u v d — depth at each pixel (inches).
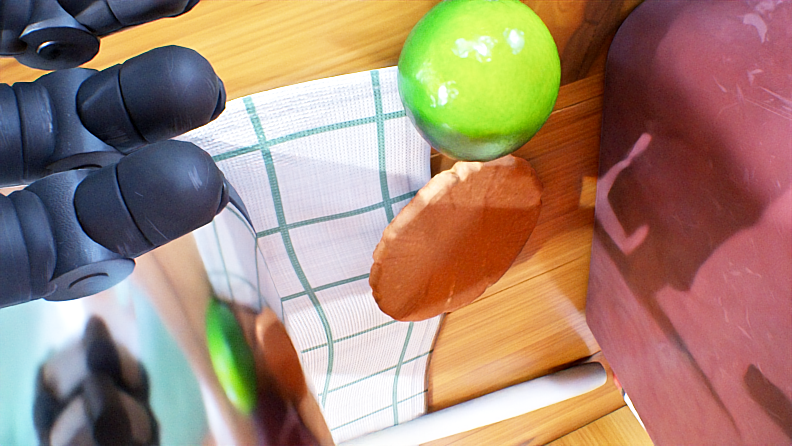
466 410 18.70
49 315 6.68
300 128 10.45
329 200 11.67
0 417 5.94
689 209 10.93
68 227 5.22
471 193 12.15
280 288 12.80
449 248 12.87
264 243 11.83
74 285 5.38
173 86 5.72
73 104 5.79
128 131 5.82
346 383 16.01
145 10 5.77
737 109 9.46
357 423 17.58
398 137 11.33
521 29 8.80
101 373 6.33
